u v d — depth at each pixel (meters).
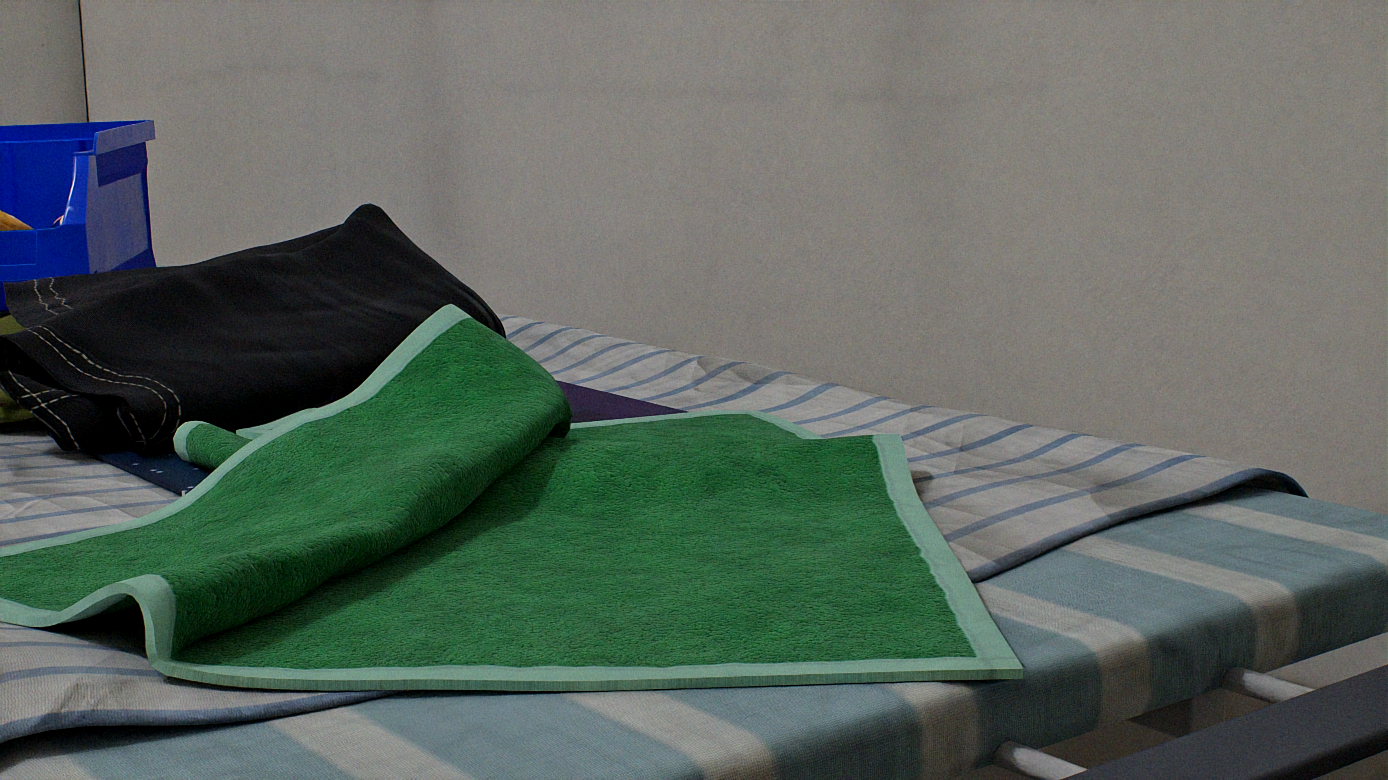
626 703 0.365
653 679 0.372
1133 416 0.649
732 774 0.339
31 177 0.941
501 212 0.954
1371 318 0.572
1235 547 0.465
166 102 1.271
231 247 1.218
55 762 0.341
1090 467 0.539
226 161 1.207
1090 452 0.552
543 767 0.334
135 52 1.303
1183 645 0.410
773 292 0.793
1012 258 0.684
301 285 0.692
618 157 0.869
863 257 0.746
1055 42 0.656
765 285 0.797
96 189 0.824
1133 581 0.439
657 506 0.500
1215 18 0.602
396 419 0.525
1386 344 0.569
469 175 0.974
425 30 0.991
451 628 0.401
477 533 0.479
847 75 0.741
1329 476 0.590
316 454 0.503
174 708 0.357
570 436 0.583
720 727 0.352
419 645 0.390
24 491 0.543
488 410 0.521
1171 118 0.621
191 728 0.356
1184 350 0.628
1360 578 0.448
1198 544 0.469
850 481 0.516
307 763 0.338
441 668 0.376
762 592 0.422
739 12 0.788
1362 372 0.576
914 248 0.723
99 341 0.610
